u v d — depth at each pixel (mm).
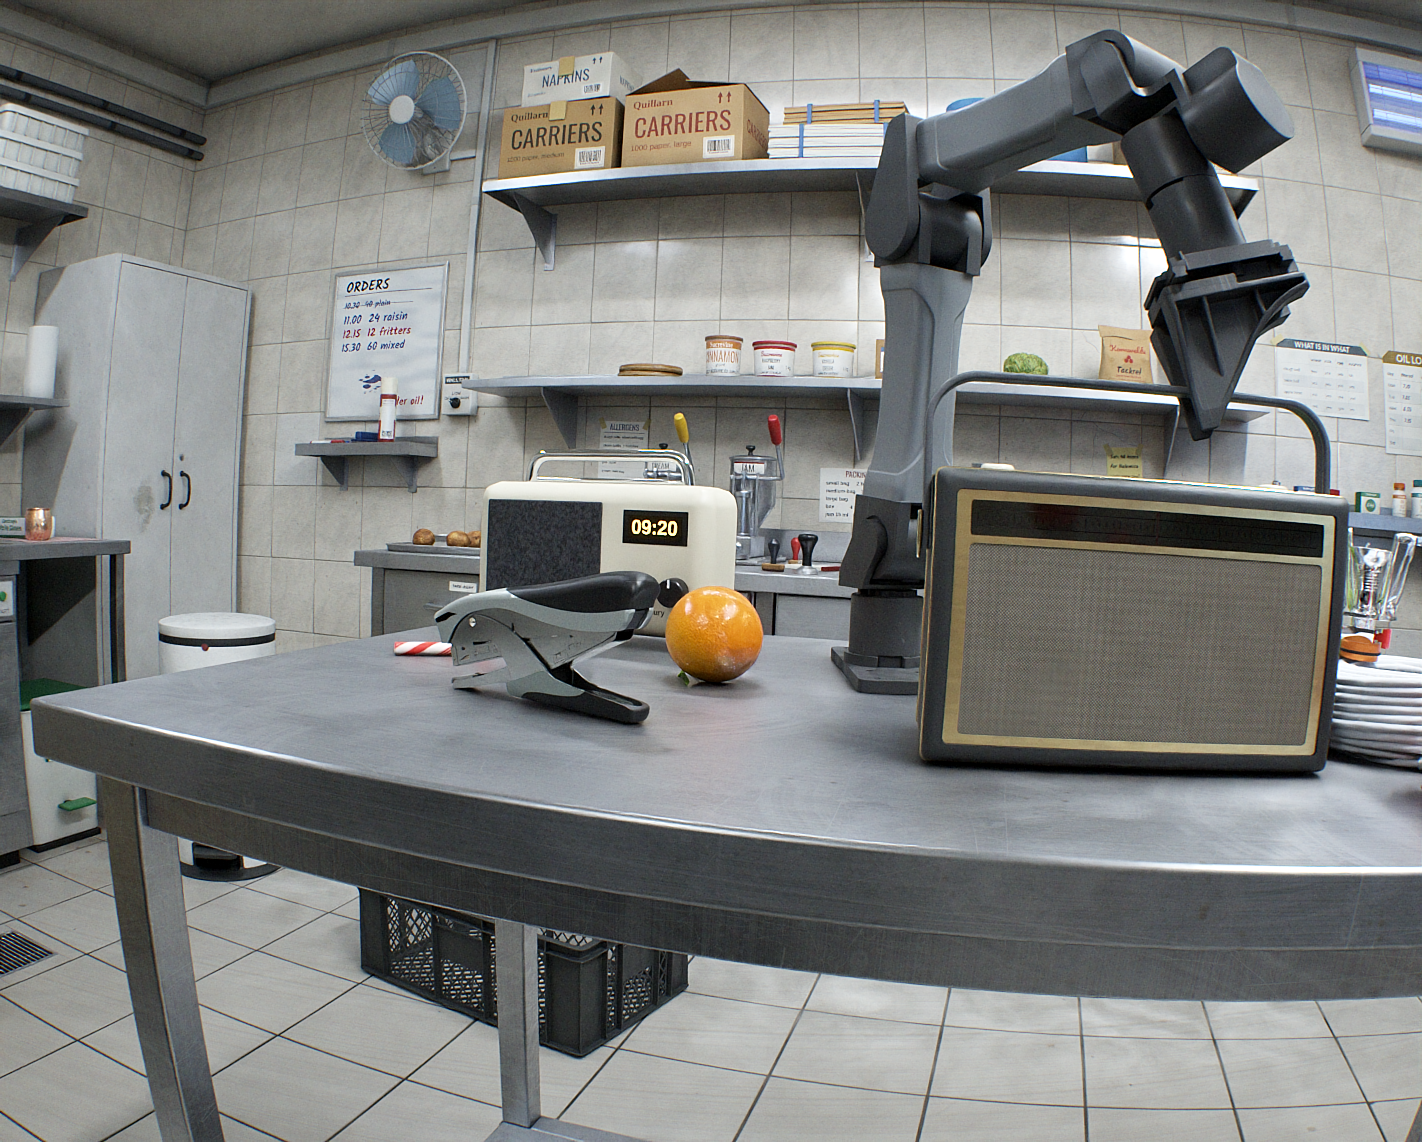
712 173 2740
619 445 3084
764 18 2863
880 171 810
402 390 3288
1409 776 508
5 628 2302
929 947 464
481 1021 1955
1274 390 2506
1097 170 2340
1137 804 481
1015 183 2592
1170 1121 1528
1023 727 550
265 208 3452
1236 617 523
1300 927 370
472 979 1967
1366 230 2367
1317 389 2462
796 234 2887
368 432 3222
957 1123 1605
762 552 2807
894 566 835
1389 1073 1525
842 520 2901
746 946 491
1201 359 555
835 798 496
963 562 550
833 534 2890
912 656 869
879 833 440
